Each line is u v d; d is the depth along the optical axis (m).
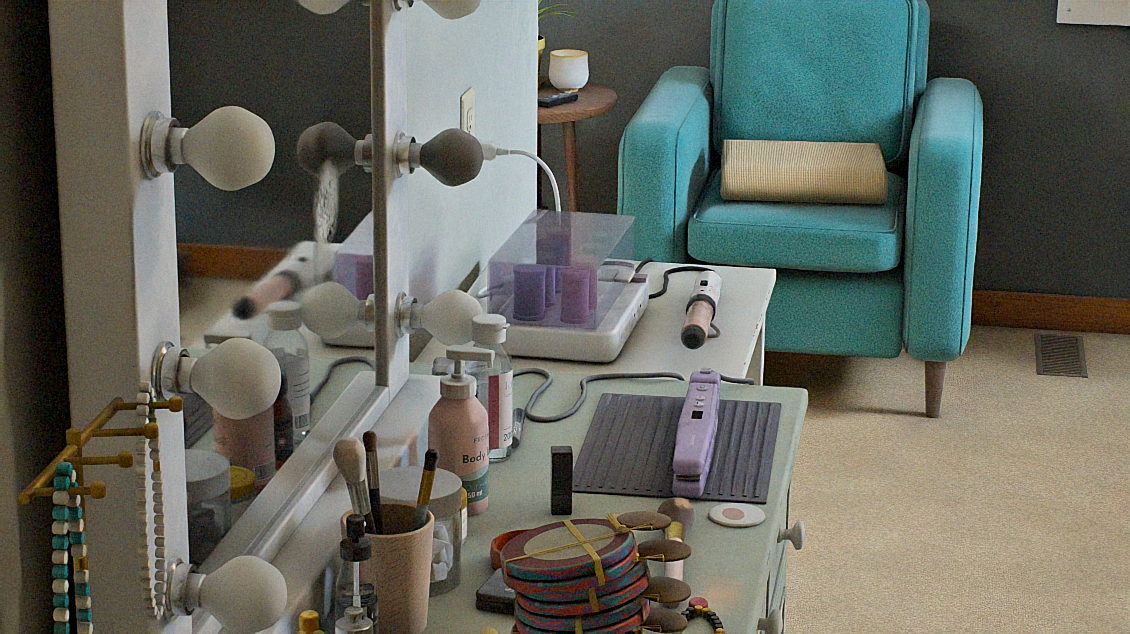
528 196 3.556
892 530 4.204
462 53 3.021
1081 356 5.182
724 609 2.039
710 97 5.113
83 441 1.521
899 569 4.034
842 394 4.924
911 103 4.993
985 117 5.272
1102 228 5.300
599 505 2.270
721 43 5.046
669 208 4.691
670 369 2.738
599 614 1.739
